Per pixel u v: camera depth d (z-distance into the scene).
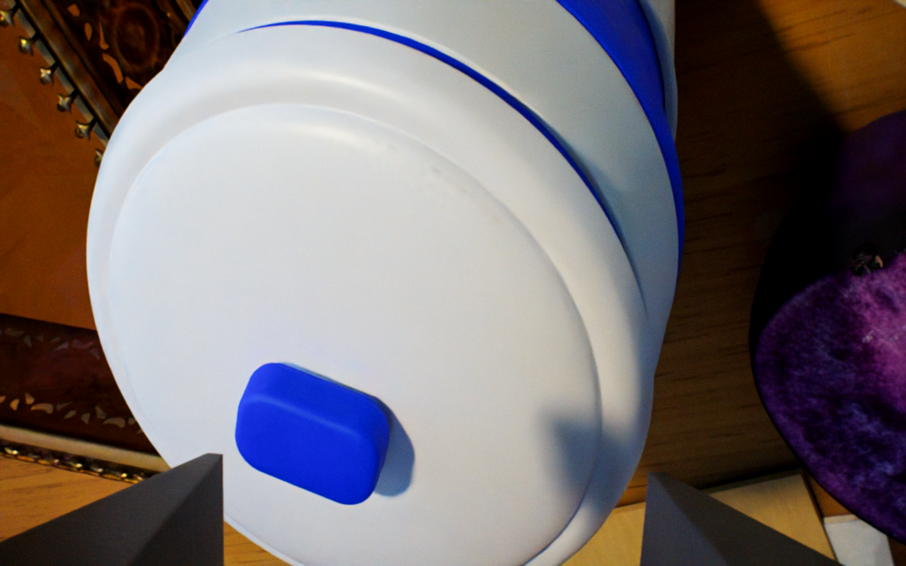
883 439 0.303
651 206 0.205
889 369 0.289
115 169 0.202
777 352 0.295
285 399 0.194
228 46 0.191
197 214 0.195
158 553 0.115
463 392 0.196
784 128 0.310
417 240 0.186
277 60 0.186
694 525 0.122
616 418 0.199
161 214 0.198
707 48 0.306
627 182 0.200
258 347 0.202
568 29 0.203
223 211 0.193
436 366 0.194
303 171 0.187
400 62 0.184
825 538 0.361
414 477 0.206
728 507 0.127
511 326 0.190
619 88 0.205
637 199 0.201
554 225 0.185
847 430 0.304
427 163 0.183
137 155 0.199
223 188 0.192
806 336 0.289
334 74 0.184
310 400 0.195
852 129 0.305
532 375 0.193
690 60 0.308
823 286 0.279
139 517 0.118
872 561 0.363
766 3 0.296
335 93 0.184
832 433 0.306
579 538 0.213
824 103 0.304
